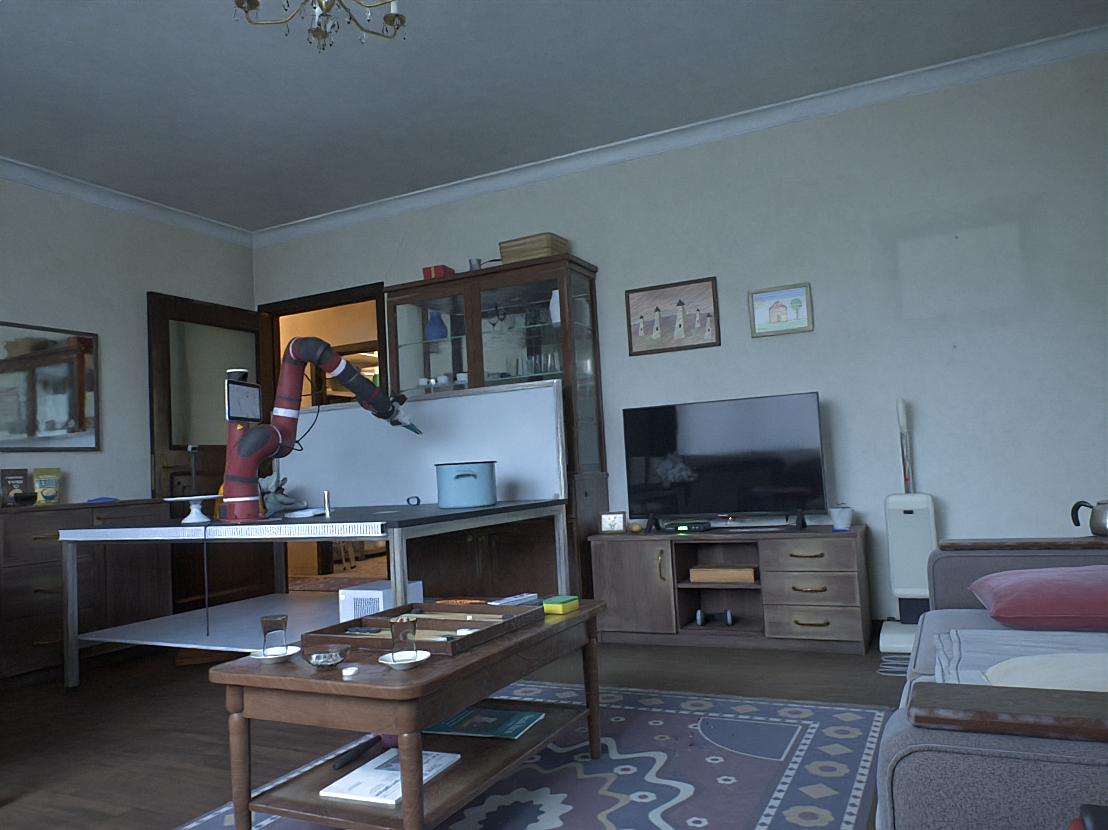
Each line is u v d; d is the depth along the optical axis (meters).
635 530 3.992
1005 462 3.604
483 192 4.860
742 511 3.871
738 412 3.896
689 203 4.296
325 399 7.721
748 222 4.153
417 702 1.610
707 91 3.861
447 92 3.723
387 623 2.145
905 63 3.686
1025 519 3.562
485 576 4.256
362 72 3.494
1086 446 3.470
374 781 1.874
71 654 3.585
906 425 3.790
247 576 5.226
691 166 4.298
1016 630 1.638
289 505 4.372
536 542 4.133
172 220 5.100
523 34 3.263
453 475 3.484
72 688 3.578
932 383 3.747
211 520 3.669
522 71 3.567
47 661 3.772
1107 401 3.442
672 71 3.643
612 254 4.482
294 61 3.370
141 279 4.885
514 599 2.432
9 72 3.318
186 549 4.832
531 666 2.068
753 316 4.100
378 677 1.647
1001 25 3.393
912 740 0.798
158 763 2.571
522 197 4.749
